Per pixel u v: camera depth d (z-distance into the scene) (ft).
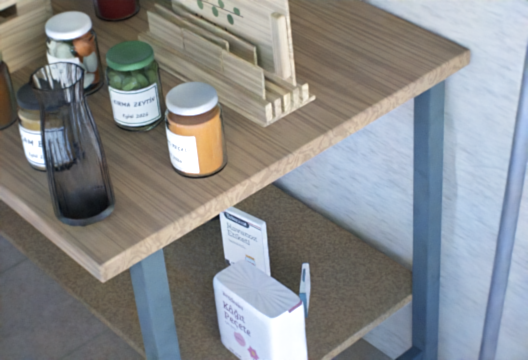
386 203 6.956
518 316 6.472
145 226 4.832
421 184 6.205
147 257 4.920
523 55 5.530
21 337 8.132
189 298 6.880
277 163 5.125
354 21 6.062
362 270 6.964
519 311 6.444
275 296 6.098
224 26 5.626
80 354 7.957
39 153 5.108
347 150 7.016
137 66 5.189
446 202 6.506
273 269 7.031
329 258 7.073
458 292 6.805
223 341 6.503
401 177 6.723
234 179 5.046
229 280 6.226
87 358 7.922
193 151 4.959
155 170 5.141
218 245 7.248
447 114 6.156
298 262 7.065
